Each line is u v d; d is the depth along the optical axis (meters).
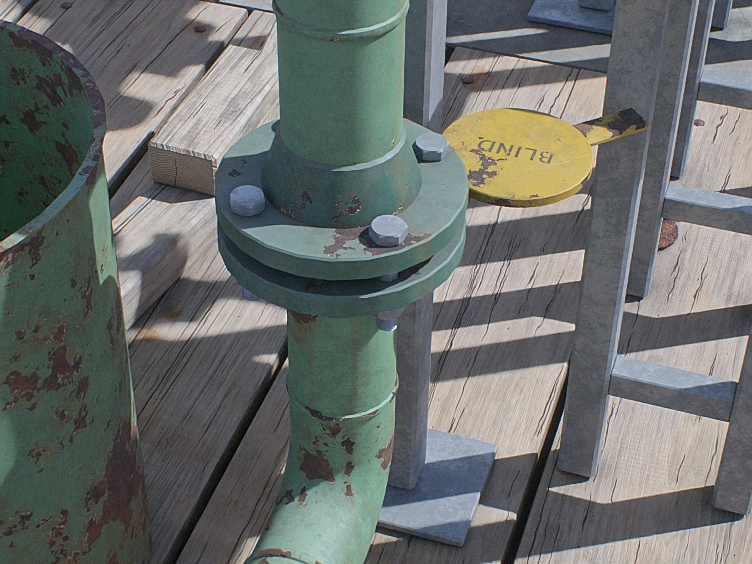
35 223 1.099
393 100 1.077
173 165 1.853
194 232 1.835
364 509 1.303
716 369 1.733
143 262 1.769
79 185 1.133
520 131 1.240
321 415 1.252
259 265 1.128
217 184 1.144
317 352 1.211
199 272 1.852
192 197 1.863
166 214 1.837
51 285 1.143
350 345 1.201
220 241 1.154
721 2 2.257
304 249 1.087
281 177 1.112
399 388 1.482
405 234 1.095
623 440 1.648
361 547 1.296
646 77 1.283
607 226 1.391
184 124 1.875
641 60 1.274
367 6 1.010
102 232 1.211
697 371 1.730
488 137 1.233
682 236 1.913
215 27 2.278
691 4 1.562
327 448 1.278
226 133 1.862
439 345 1.758
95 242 1.196
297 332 1.214
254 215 1.116
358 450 1.281
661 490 1.594
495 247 1.894
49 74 1.294
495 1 2.342
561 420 1.670
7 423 1.172
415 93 1.261
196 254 1.857
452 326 1.783
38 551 1.274
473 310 1.805
